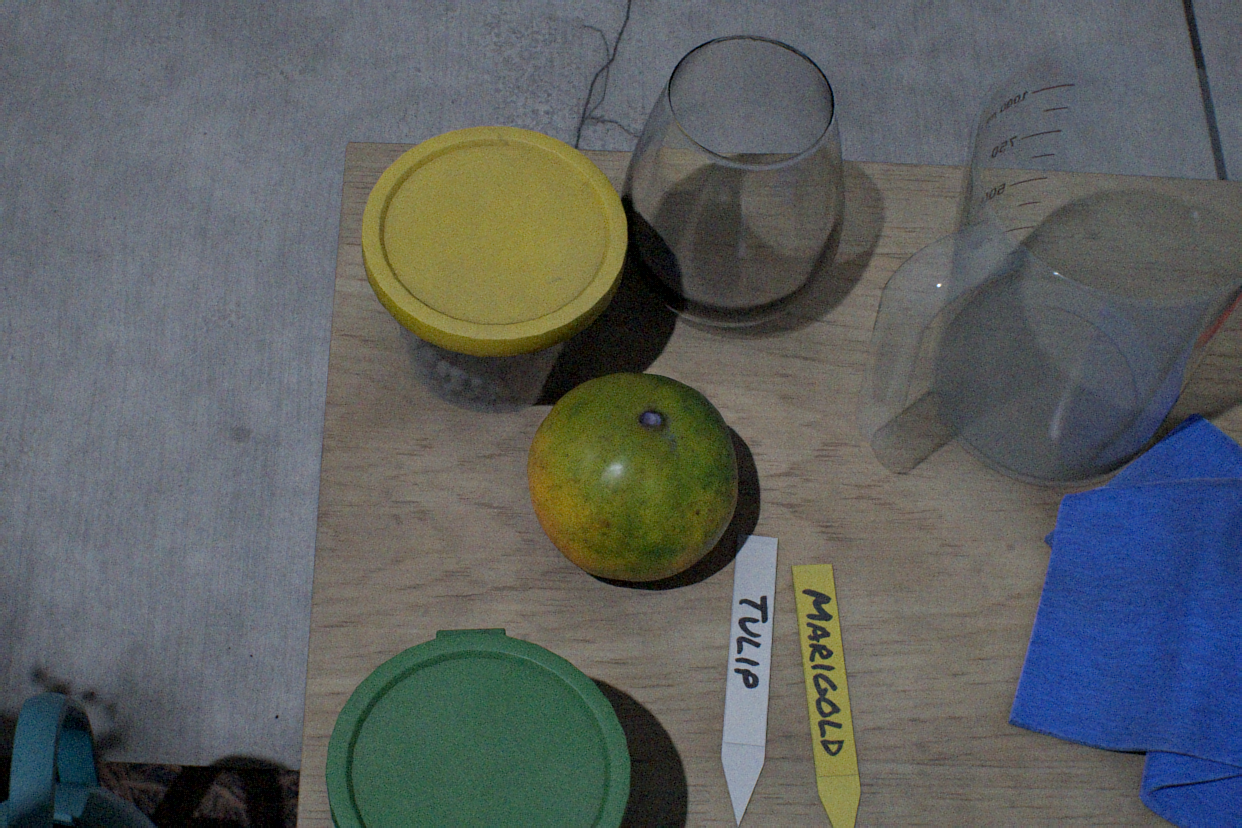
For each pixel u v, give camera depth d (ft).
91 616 5.844
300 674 5.795
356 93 6.798
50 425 6.138
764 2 7.079
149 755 5.651
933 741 2.819
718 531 2.831
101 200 6.543
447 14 6.981
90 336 6.296
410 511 2.951
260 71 6.825
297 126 6.721
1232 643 2.775
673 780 2.774
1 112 6.696
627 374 2.868
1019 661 2.883
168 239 6.483
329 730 2.783
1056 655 2.875
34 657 5.772
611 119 6.796
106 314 6.337
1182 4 7.195
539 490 2.818
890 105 6.888
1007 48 7.040
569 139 6.748
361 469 2.980
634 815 2.747
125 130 6.682
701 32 6.998
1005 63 7.007
